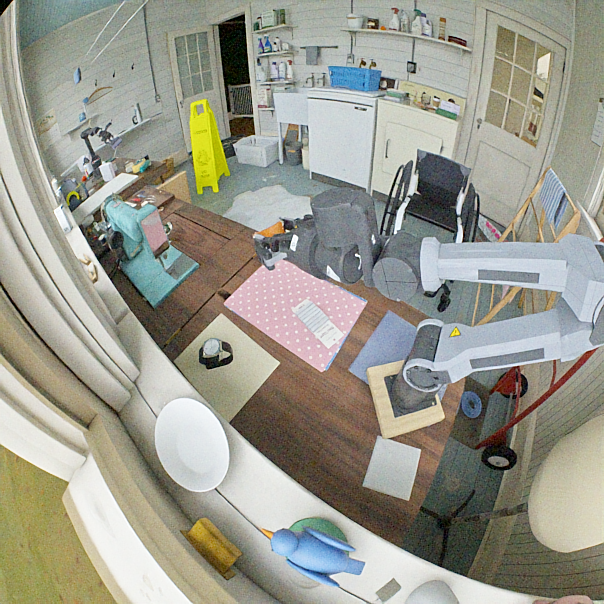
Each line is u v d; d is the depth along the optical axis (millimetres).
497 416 1117
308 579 180
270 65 2576
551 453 289
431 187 1536
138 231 539
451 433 1100
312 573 146
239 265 715
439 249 260
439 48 1478
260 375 518
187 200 1433
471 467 985
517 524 615
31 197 120
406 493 372
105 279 445
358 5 1536
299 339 566
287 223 482
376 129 1869
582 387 595
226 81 4427
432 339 354
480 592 139
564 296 168
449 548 772
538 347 217
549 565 302
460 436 1084
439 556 759
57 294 170
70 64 1138
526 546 476
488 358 275
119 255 715
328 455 423
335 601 164
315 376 516
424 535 833
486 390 1211
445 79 1673
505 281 210
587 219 710
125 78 1953
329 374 517
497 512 494
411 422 432
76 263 249
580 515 144
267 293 647
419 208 1377
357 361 532
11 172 82
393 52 1771
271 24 1983
